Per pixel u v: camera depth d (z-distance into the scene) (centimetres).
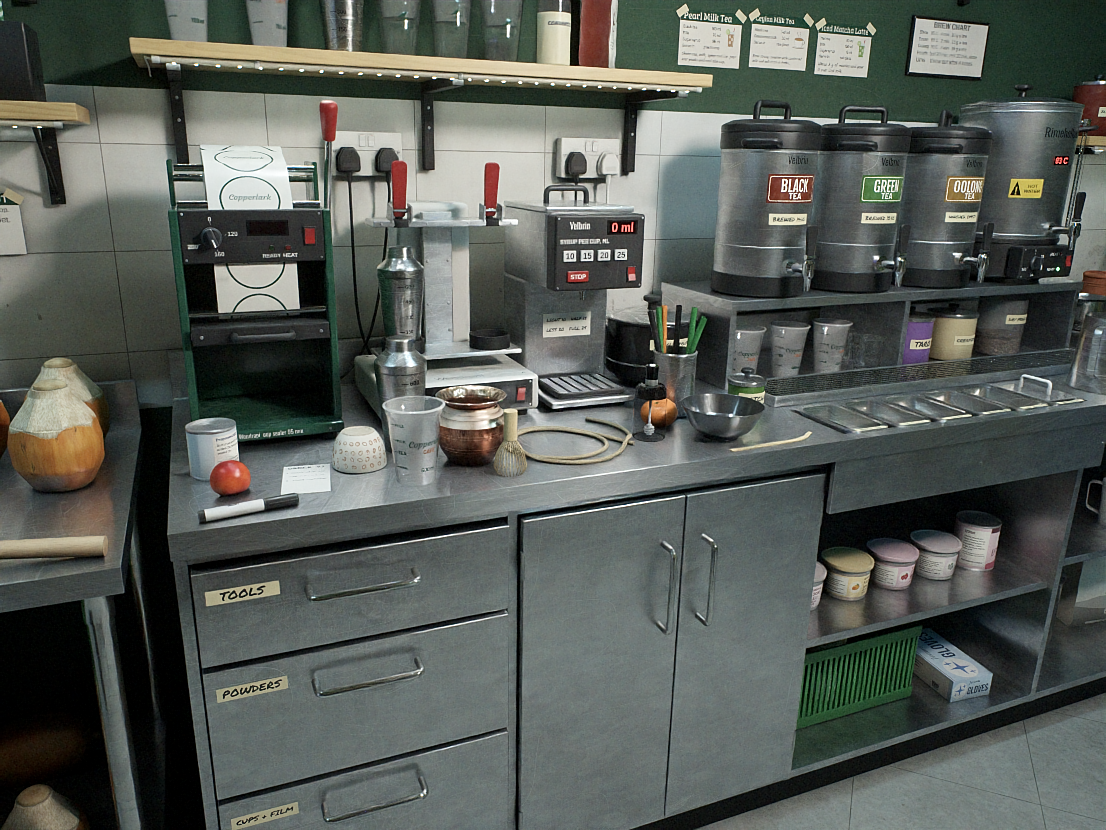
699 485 149.4
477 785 146.2
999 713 213.8
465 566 133.2
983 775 199.0
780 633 165.1
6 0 145.3
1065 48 242.2
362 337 180.8
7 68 133.0
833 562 189.2
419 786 141.4
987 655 218.8
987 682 206.6
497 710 143.4
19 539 120.2
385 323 157.9
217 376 159.7
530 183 190.9
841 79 215.6
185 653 121.1
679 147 203.0
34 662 177.3
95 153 156.5
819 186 193.3
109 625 116.9
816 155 180.6
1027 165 205.8
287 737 129.2
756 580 158.7
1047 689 210.6
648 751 160.0
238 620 121.0
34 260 157.4
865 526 228.5
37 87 138.2
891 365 206.1
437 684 137.2
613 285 163.1
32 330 160.4
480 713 142.2
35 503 132.4
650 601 150.0
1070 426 178.4
